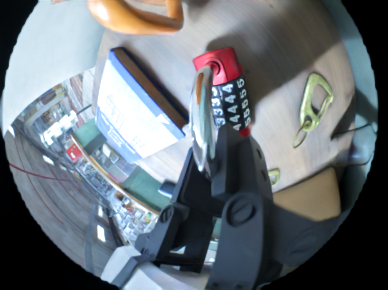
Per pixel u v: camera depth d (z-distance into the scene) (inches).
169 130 4.65
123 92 4.63
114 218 202.98
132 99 4.61
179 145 6.38
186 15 3.01
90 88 73.63
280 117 3.56
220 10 2.59
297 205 3.47
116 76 4.32
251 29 2.59
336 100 1.98
